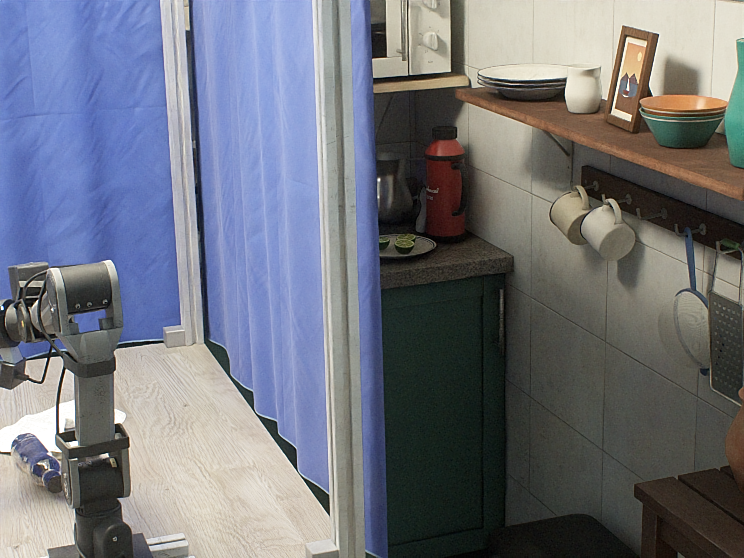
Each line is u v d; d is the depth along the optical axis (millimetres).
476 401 3558
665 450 2886
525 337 3436
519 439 3541
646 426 2945
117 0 2842
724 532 2160
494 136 3459
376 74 3445
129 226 2976
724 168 2284
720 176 2229
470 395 3547
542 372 3372
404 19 3387
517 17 3265
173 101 2866
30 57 2815
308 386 2303
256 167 2490
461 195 3491
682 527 2206
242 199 2574
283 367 2481
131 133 2923
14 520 2238
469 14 3506
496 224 3511
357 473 2018
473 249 3495
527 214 3342
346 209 1906
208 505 2273
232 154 2662
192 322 3014
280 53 2212
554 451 3365
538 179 3266
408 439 3517
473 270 3402
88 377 1852
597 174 2968
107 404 1891
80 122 2871
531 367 3426
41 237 2922
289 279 2305
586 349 3150
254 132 2474
